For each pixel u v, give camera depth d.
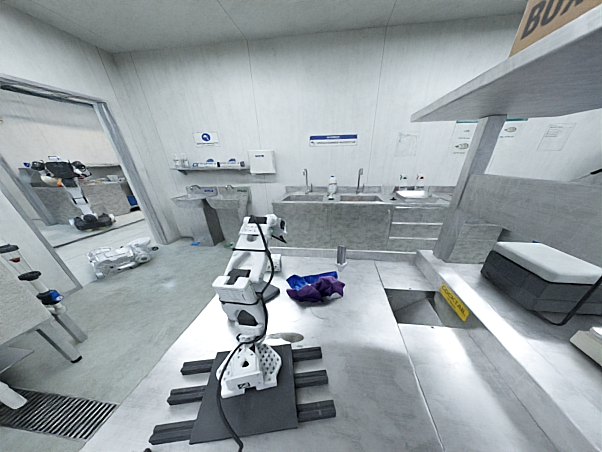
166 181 2.689
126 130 2.232
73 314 1.571
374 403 0.338
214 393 0.338
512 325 0.488
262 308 0.338
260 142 2.297
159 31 1.724
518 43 0.289
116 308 1.627
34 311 0.981
